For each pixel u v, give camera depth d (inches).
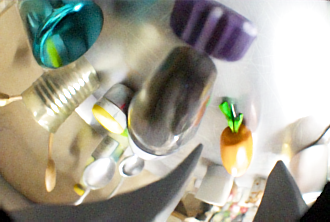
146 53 4.44
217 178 7.23
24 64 7.04
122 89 6.61
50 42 2.17
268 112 3.02
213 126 5.22
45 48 2.14
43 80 5.43
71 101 6.87
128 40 4.43
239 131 3.65
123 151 10.34
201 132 6.10
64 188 7.76
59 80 6.04
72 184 8.70
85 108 11.50
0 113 4.26
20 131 5.99
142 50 4.43
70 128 10.44
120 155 10.03
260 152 4.46
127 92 6.60
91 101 12.11
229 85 3.43
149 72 5.07
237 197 20.33
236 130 3.53
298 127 2.23
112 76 7.05
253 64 2.55
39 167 6.53
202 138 6.49
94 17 2.94
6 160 3.33
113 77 7.06
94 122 12.02
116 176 13.15
